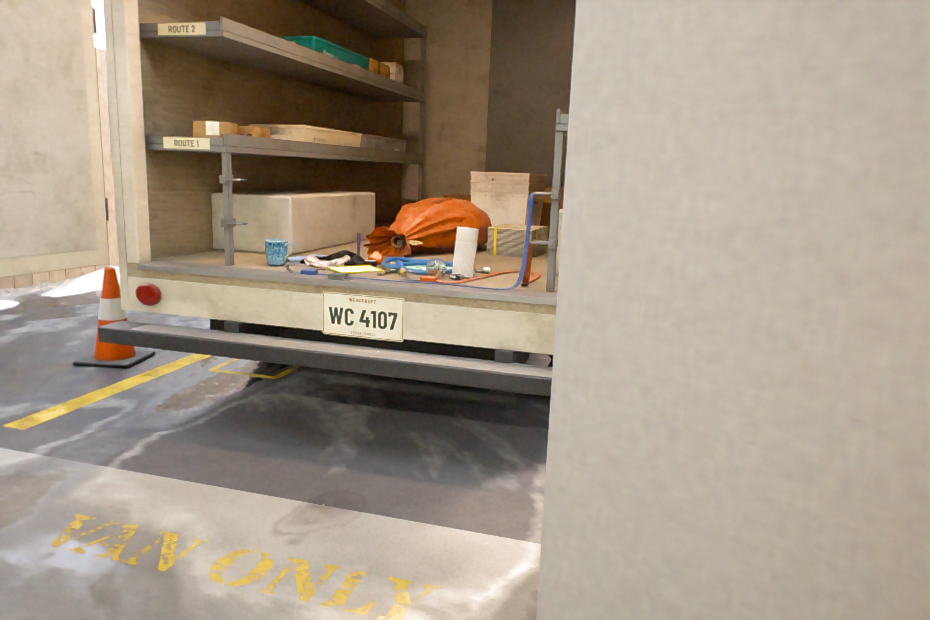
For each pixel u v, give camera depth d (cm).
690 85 101.4
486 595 159.9
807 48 90.3
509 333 221.9
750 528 103.4
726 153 99.0
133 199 251.5
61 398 279.6
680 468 109.9
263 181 340.9
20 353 340.9
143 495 201.4
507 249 326.5
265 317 245.4
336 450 238.5
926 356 85.6
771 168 95.2
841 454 93.6
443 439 251.9
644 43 105.4
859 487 92.5
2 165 207.8
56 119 222.4
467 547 180.1
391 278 244.7
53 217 225.1
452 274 245.7
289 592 158.3
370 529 187.2
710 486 106.9
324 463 227.7
